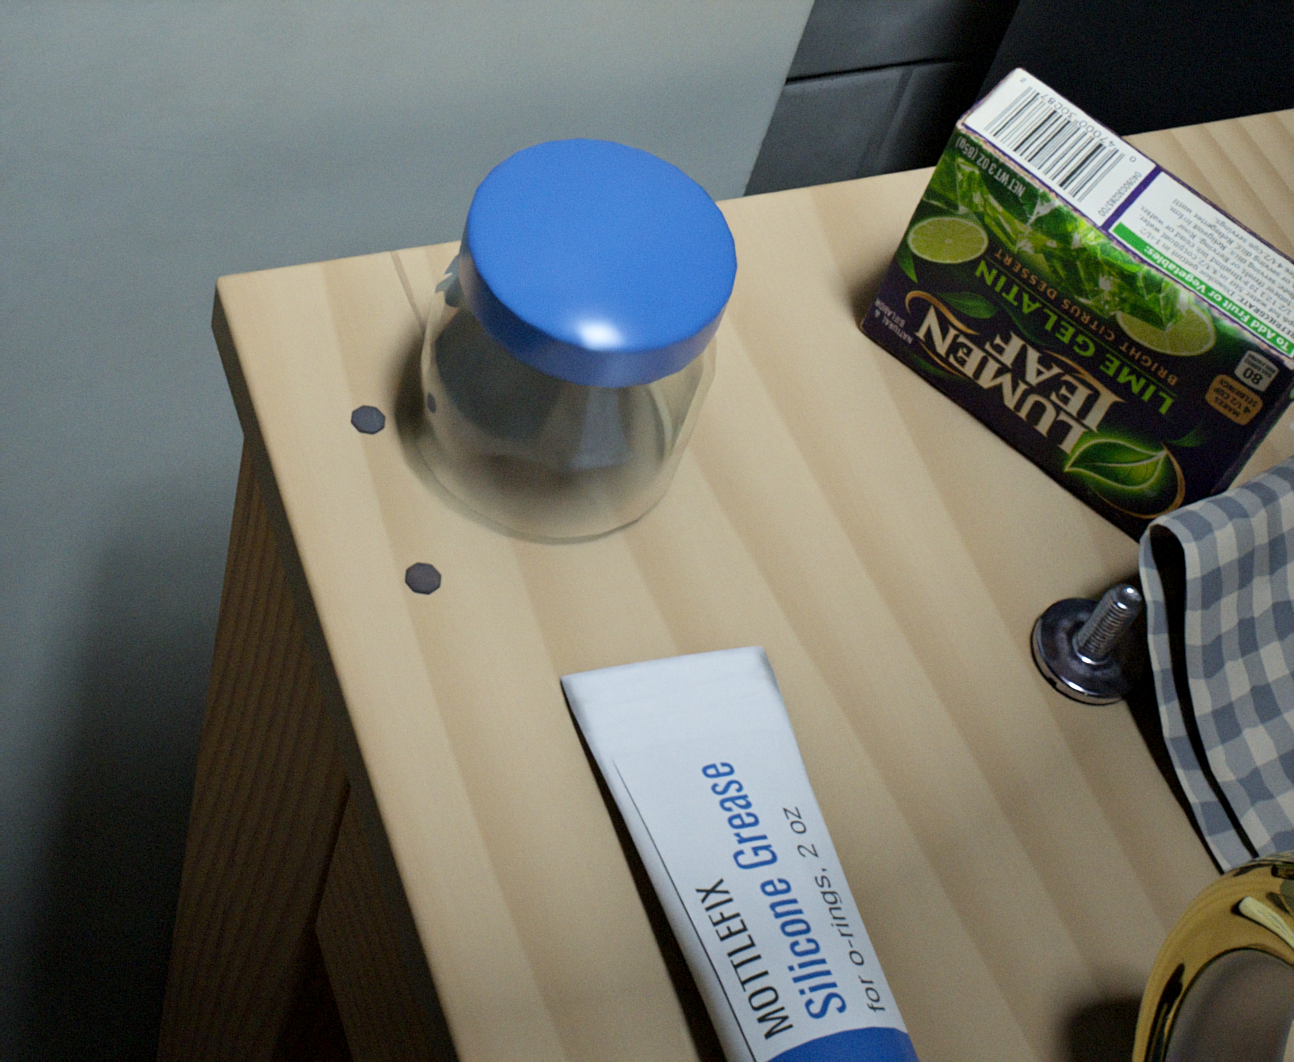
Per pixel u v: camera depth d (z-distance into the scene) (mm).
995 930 409
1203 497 458
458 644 440
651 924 402
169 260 550
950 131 1520
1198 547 435
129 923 838
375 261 507
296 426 472
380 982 445
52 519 618
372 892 443
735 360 500
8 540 619
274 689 509
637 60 547
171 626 680
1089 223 447
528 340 422
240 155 529
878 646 451
